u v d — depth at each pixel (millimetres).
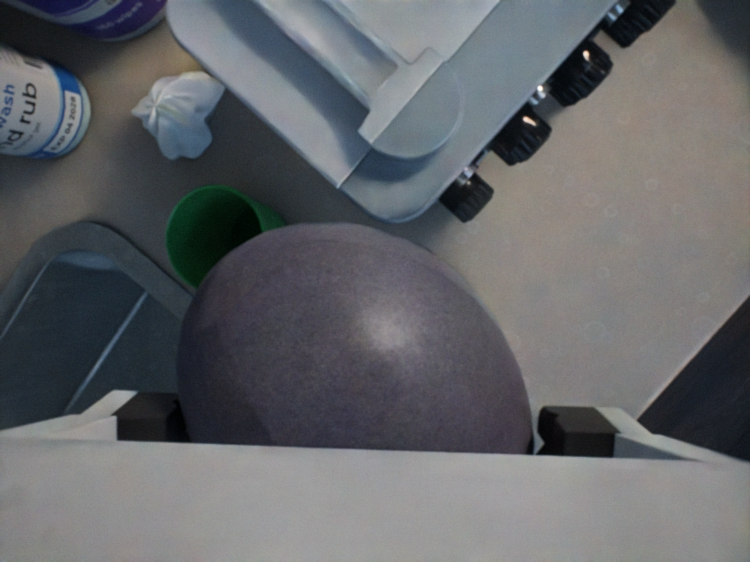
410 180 232
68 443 76
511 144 265
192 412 107
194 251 425
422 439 98
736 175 383
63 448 73
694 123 387
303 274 102
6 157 511
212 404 102
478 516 61
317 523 59
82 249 500
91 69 487
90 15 425
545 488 67
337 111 233
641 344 401
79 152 494
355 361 97
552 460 75
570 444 110
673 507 64
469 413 103
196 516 59
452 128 220
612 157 399
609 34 298
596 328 407
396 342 99
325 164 236
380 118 223
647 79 392
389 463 72
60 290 537
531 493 66
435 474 69
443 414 100
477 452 105
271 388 97
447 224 427
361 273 104
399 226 435
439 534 58
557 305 412
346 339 98
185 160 472
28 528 57
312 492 65
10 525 57
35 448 73
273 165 455
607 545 57
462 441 103
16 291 511
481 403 105
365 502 63
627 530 59
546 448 126
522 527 59
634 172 397
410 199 233
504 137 265
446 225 427
